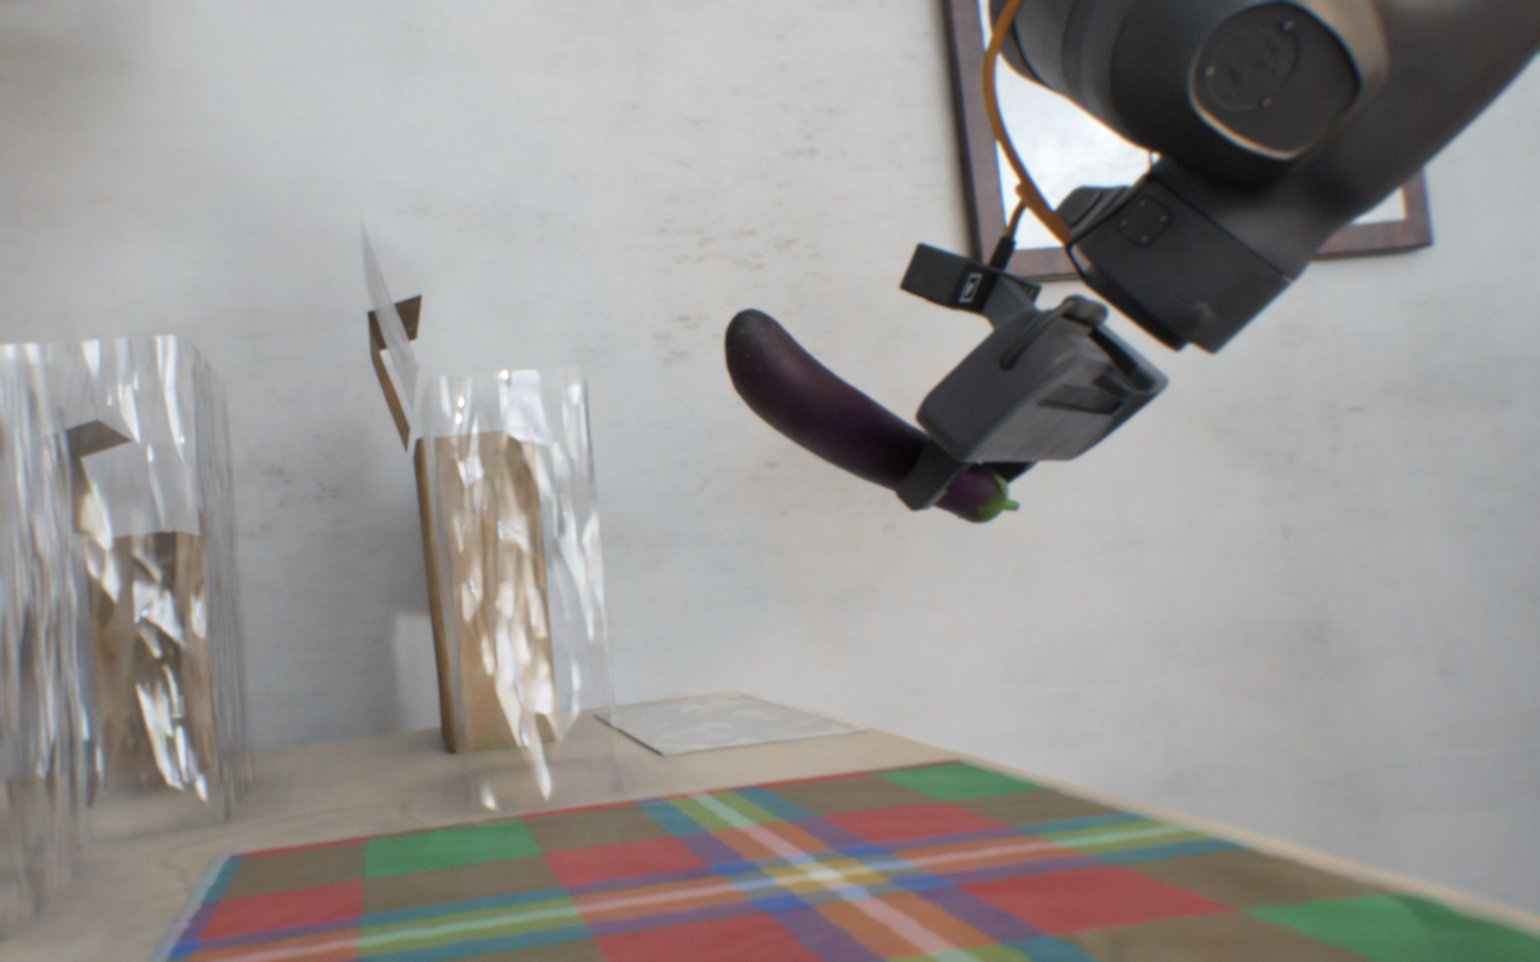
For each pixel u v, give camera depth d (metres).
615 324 0.926
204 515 0.872
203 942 0.348
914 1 0.982
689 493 0.924
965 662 0.943
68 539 0.858
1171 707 0.964
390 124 0.914
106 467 0.865
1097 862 0.337
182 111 0.893
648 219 0.937
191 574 0.739
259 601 0.872
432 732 0.803
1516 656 1.008
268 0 0.909
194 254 0.886
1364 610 0.994
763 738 0.615
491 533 0.701
